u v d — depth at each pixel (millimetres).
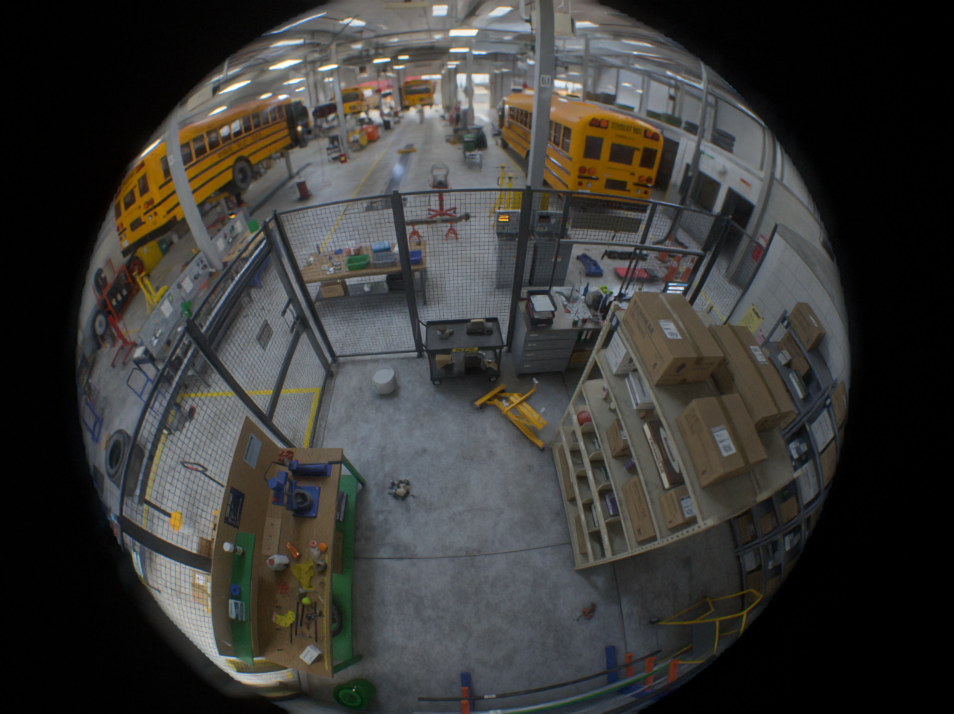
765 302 2583
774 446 1246
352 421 3870
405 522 3063
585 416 2789
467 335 3836
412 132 18250
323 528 2227
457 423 3850
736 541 2538
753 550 2153
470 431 3776
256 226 5937
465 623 2383
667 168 10399
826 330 1589
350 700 1494
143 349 3608
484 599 2540
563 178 6892
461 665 2090
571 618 2349
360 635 2255
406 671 2030
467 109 13338
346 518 2864
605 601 2421
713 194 7854
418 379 4299
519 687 1895
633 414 1915
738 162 4747
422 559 2810
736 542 2529
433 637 2286
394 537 2954
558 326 3576
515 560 2788
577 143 5772
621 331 1858
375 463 3504
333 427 3809
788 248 2013
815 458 1613
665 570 2529
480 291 5555
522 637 2264
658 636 2033
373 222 7698
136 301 6407
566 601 2472
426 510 3152
